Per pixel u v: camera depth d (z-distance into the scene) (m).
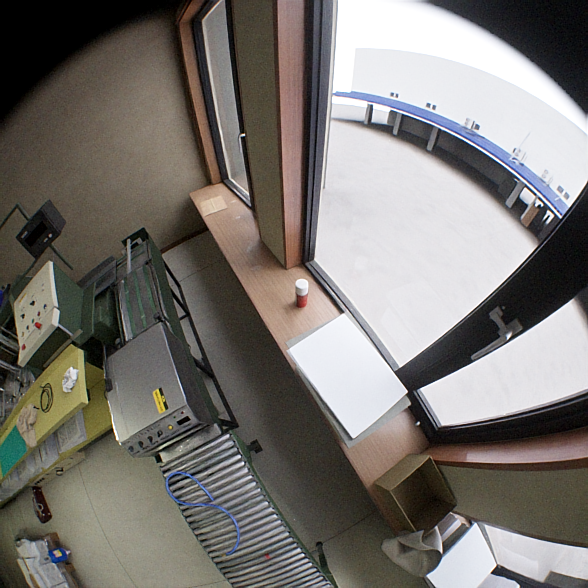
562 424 0.214
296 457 1.386
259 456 1.386
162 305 1.093
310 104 0.372
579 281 0.124
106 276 1.115
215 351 1.657
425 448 0.871
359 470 0.820
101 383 1.235
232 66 0.350
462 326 0.459
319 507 1.257
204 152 1.292
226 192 1.567
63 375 0.770
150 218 1.643
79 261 1.406
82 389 0.765
